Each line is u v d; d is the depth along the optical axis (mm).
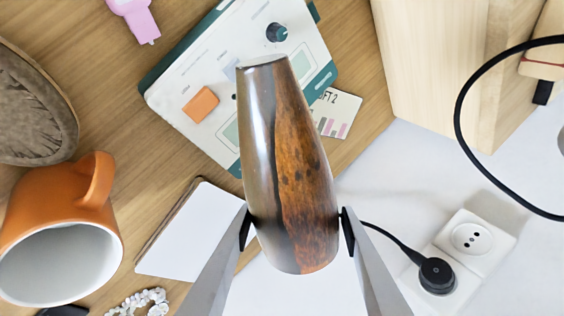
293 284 459
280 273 479
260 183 134
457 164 463
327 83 340
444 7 310
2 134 187
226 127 292
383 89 481
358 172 534
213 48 251
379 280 109
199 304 99
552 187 389
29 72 183
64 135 204
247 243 438
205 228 379
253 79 120
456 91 378
